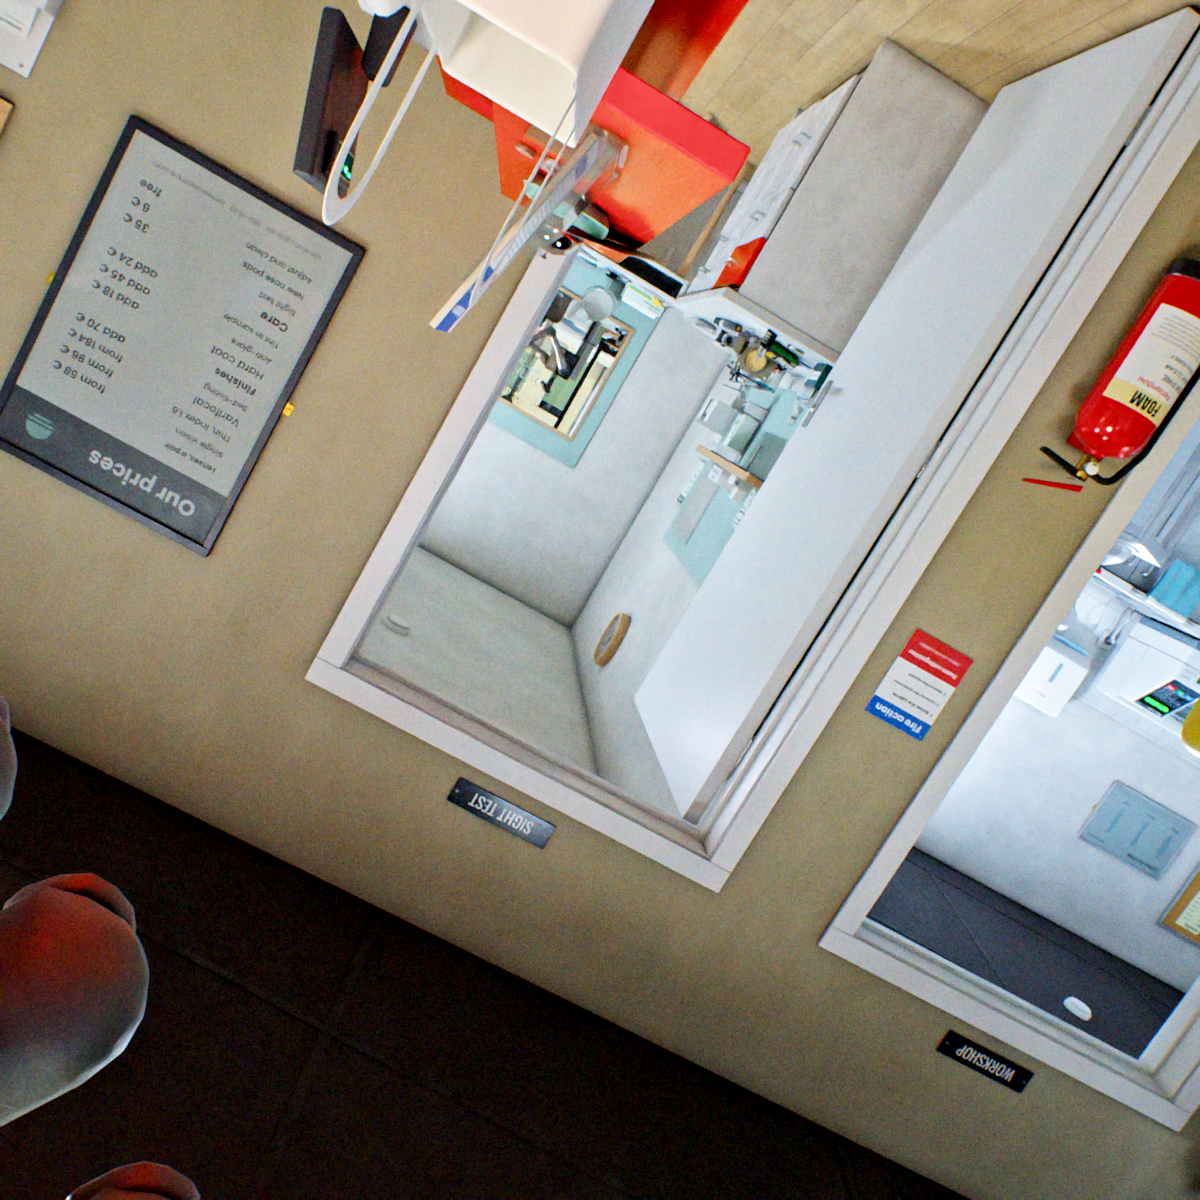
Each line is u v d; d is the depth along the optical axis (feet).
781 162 13.114
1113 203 7.871
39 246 7.538
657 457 20.978
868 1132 9.200
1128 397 7.505
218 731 8.281
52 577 7.999
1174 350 7.428
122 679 8.171
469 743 8.329
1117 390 7.543
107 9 7.258
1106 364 7.987
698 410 20.829
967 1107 9.189
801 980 8.891
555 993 8.829
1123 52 8.628
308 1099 6.367
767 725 8.751
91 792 8.008
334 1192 5.851
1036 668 19.050
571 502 21.087
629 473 21.019
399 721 8.273
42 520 7.913
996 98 10.822
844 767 8.536
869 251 11.686
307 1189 5.774
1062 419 8.055
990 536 8.211
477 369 7.774
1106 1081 9.138
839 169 11.506
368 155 7.503
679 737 10.084
